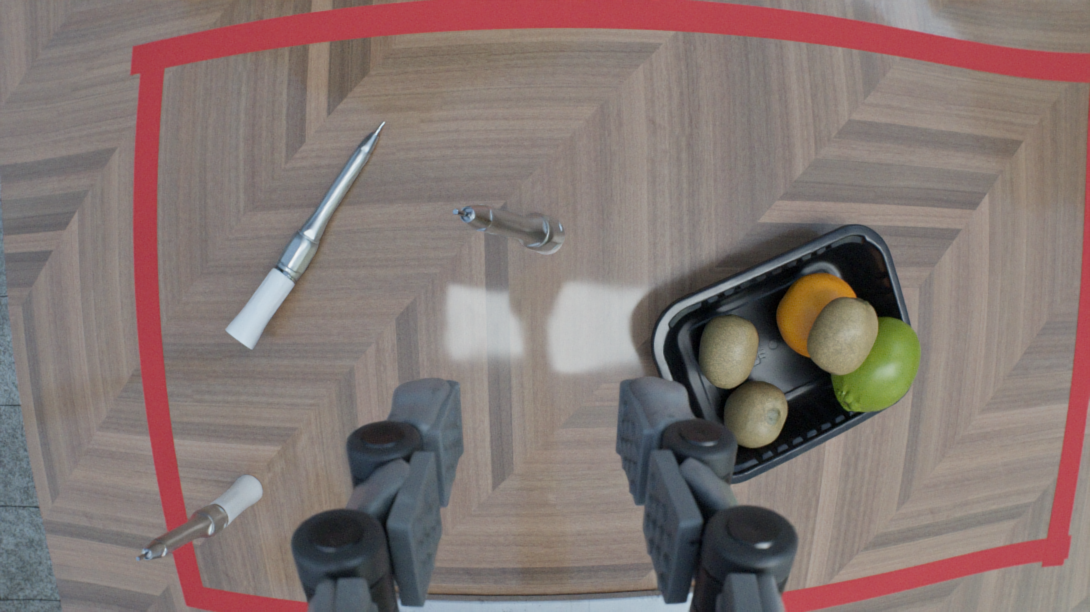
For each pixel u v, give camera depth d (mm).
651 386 113
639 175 399
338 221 401
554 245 332
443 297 406
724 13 387
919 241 403
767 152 397
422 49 390
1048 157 396
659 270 405
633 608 417
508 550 424
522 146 397
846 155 397
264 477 419
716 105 394
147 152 394
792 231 403
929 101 393
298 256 383
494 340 409
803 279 371
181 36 386
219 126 394
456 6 387
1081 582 436
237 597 430
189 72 389
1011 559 432
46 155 393
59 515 424
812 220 402
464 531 423
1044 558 432
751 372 411
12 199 397
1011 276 406
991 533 429
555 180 399
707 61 391
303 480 419
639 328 409
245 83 391
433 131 396
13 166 394
